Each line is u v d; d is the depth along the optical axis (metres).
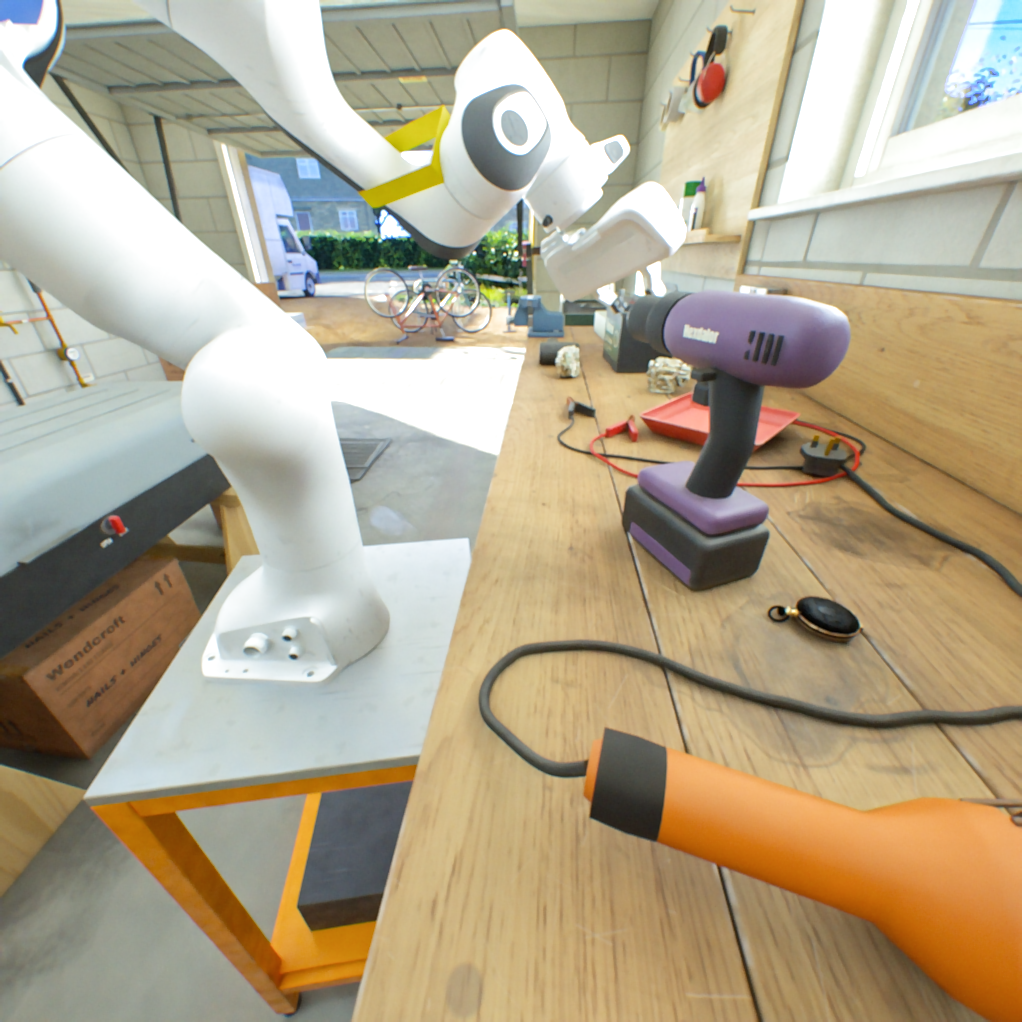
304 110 0.398
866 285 0.757
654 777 0.186
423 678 0.519
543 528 0.463
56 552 0.939
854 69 0.977
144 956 0.825
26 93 0.290
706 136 1.562
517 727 0.268
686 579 0.373
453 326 8.193
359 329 8.011
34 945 0.841
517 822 0.223
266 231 12.223
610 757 0.193
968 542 0.430
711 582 0.369
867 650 0.316
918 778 0.239
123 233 0.315
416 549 0.748
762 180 1.166
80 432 1.086
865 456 0.612
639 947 0.182
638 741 0.200
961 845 0.155
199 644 0.570
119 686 1.219
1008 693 0.284
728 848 0.172
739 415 0.325
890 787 0.236
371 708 0.485
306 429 0.352
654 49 2.541
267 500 0.422
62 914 0.880
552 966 0.178
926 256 0.658
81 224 0.302
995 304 0.504
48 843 0.985
